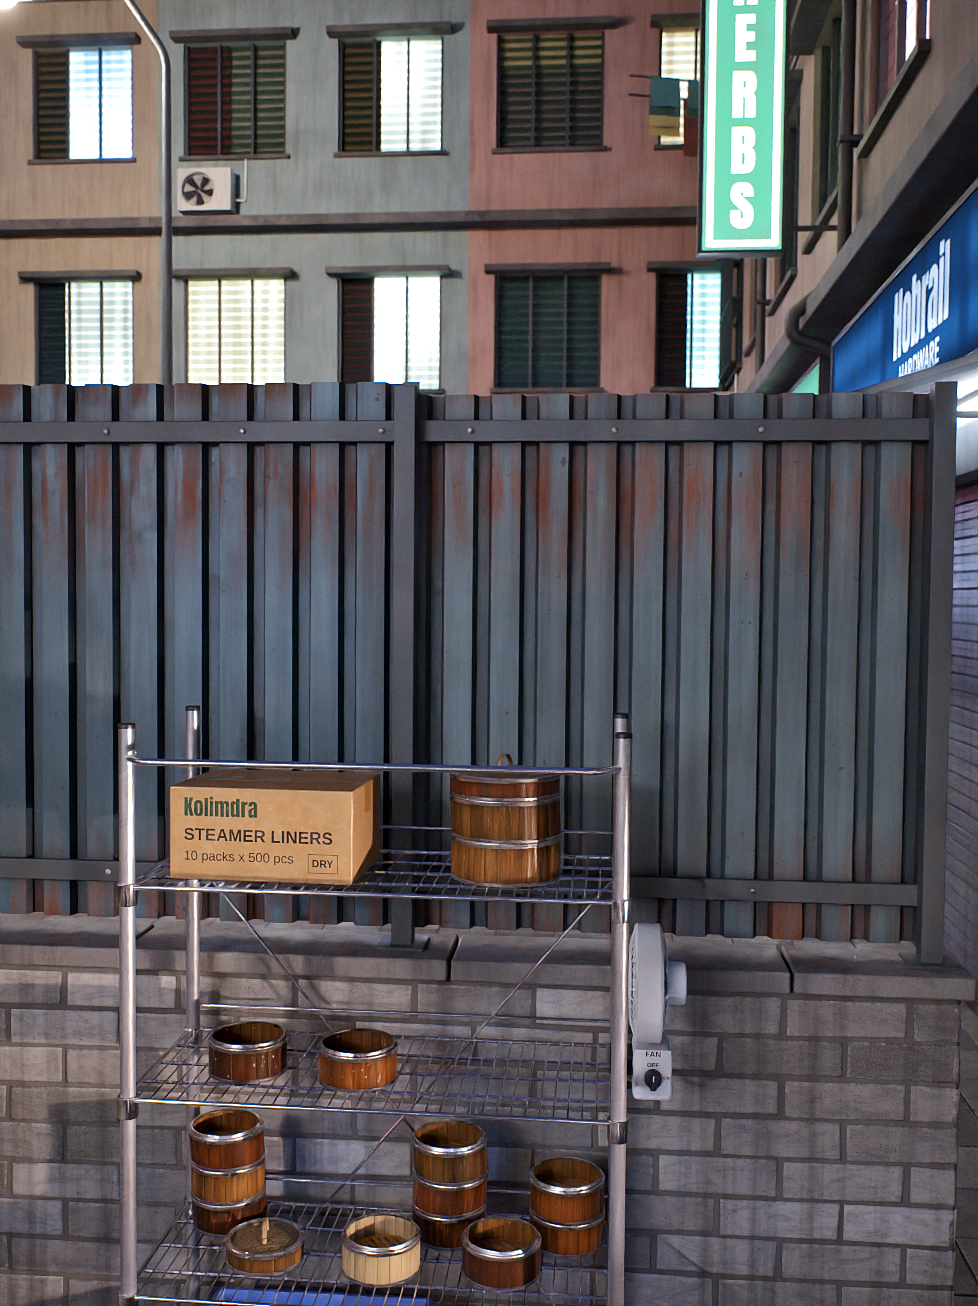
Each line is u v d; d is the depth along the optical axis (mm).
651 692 2430
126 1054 2026
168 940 2475
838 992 2292
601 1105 2364
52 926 2571
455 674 2464
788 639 2401
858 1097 2318
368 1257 2077
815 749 2427
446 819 2478
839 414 2373
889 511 2373
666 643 2445
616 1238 1964
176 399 2490
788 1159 2339
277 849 2038
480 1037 2379
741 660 2411
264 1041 2212
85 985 2447
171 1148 2447
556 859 2073
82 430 2495
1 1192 2485
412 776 2424
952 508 2308
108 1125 2460
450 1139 2306
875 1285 2334
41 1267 2484
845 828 2407
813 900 2402
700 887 2421
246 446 2481
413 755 2428
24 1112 2470
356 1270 2087
